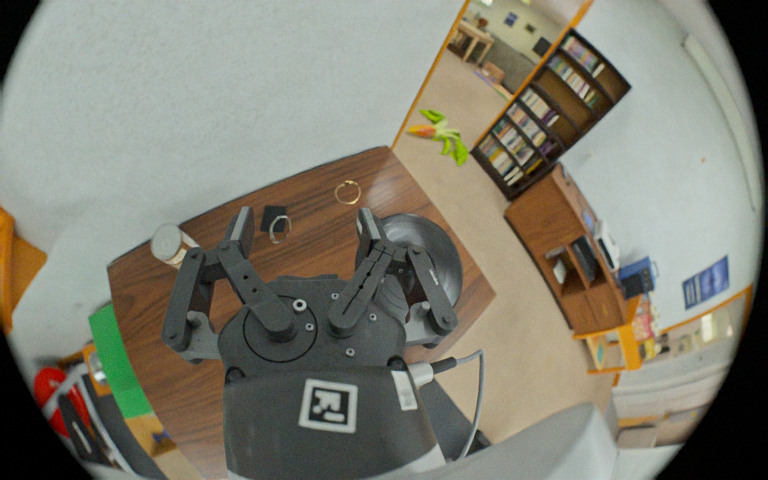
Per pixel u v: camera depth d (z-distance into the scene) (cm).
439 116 201.4
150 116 19.8
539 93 134.3
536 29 421.7
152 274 32.2
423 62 47.1
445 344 44.8
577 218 111.8
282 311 7.5
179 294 7.0
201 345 6.2
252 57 25.0
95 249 22.7
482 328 119.4
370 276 10.3
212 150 34.0
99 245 23.4
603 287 100.7
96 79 8.8
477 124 239.9
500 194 187.2
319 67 34.1
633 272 85.2
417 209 61.6
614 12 46.5
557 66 104.0
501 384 101.0
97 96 10.3
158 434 30.9
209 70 22.0
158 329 27.4
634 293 82.3
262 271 42.3
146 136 21.4
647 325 64.8
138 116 18.1
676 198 55.1
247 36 21.6
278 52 27.0
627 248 103.9
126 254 32.4
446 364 8.0
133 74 13.3
